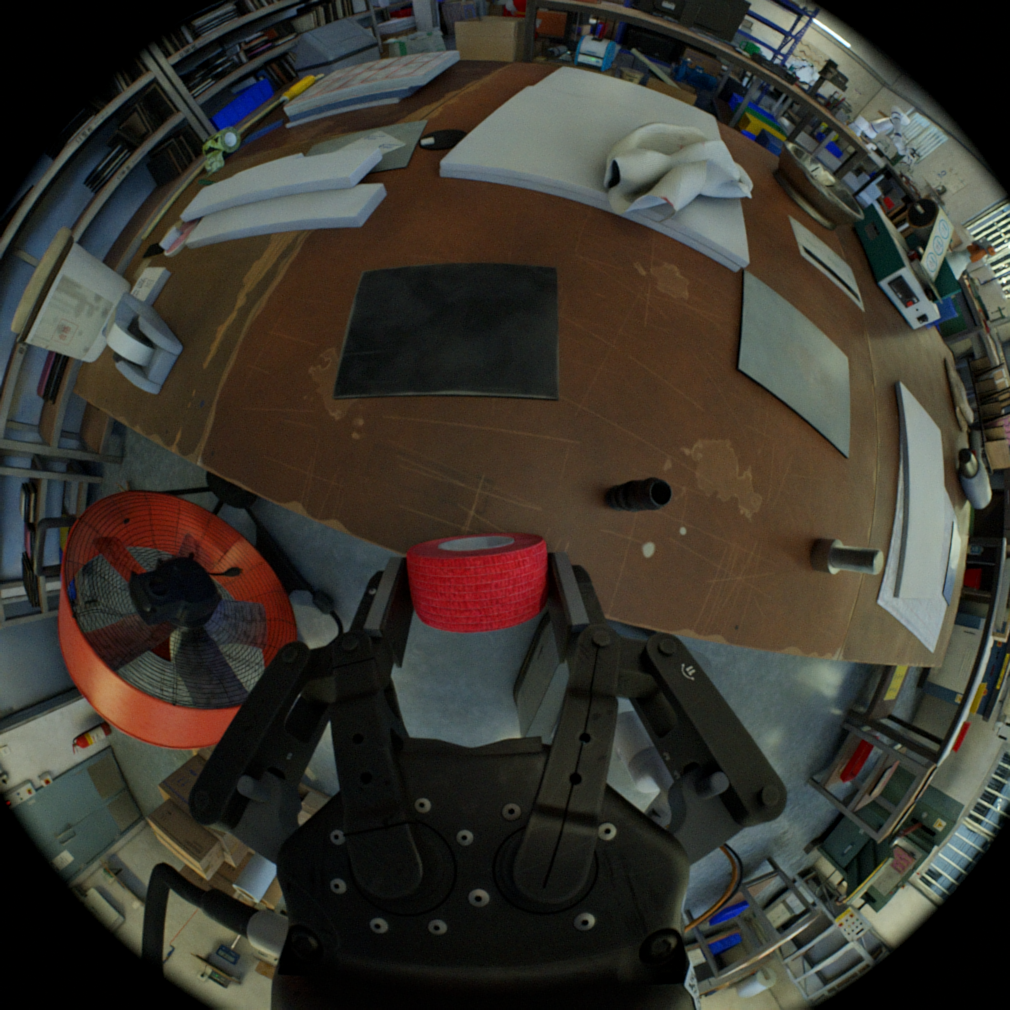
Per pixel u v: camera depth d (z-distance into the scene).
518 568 0.095
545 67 0.207
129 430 0.871
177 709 0.268
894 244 0.145
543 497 0.187
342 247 0.186
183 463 0.890
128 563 0.398
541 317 0.185
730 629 0.190
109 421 0.721
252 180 0.154
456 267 0.184
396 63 0.155
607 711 0.056
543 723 0.628
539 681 0.716
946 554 0.211
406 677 0.911
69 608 0.157
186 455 0.177
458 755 0.052
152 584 0.364
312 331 0.184
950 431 0.223
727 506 0.192
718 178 0.143
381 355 0.181
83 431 0.686
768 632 0.191
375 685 0.065
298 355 0.183
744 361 0.191
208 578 0.522
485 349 0.184
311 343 0.184
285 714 0.056
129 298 0.128
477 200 0.191
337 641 0.075
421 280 0.183
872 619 0.198
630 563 0.188
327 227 0.184
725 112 0.949
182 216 0.151
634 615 0.187
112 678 0.189
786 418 0.196
